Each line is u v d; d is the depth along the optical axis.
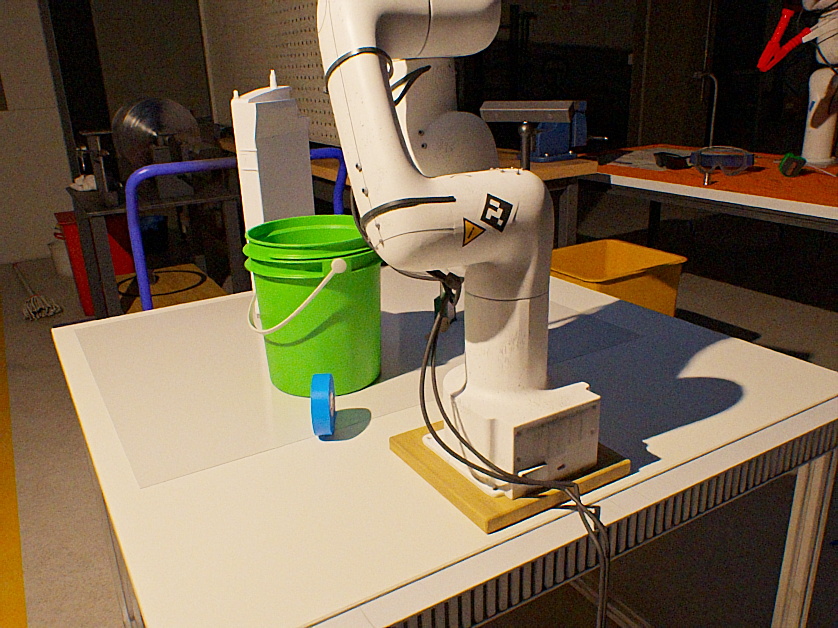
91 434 0.824
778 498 1.992
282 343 0.873
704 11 6.088
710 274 4.020
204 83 8.188
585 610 1.617
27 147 4.725
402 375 0.946
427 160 0.727
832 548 1.785
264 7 2.719
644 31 6.641
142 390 0.932
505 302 0.635
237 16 3.014
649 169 2.569
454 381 0.709
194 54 8.049
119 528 0.651
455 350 1.021
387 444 0.777
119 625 1.626
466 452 0.675
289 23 2.537
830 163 2.476
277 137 1.125
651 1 6.545
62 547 1.904
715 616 1.585
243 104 1.057
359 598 0.554
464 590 0.563
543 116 1.237
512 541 0.618
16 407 2.727
